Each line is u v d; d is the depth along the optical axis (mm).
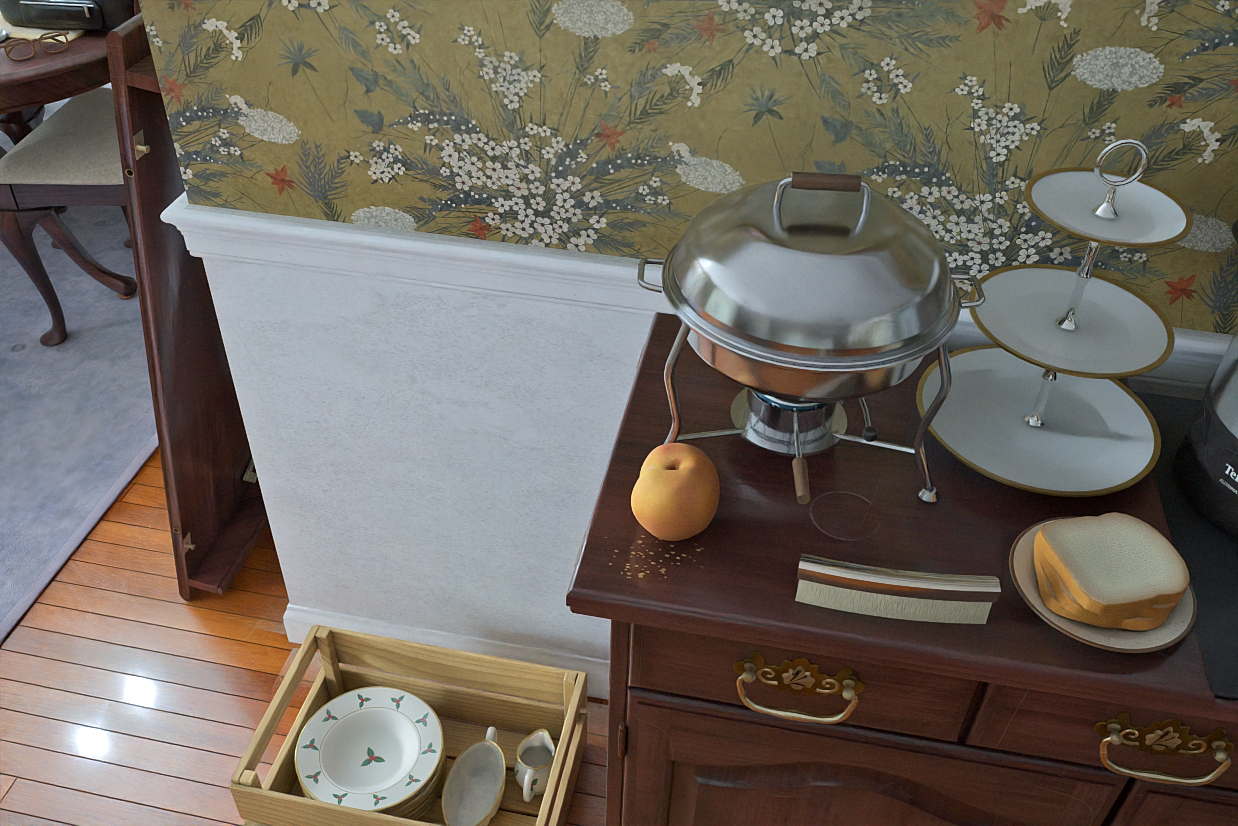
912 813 1150
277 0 1225
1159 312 1067
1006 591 976
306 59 1265
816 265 907
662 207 1297
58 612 2022
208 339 1819
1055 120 1142
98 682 1903
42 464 2326
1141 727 992
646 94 1212
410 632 1909
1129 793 1069
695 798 1212
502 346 1476
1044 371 1101
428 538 1752
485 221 1357
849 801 1157
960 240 1249
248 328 1544
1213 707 898
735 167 1247
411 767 1674
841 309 895
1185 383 1297
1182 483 1117
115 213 3176
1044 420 1133
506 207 1338
